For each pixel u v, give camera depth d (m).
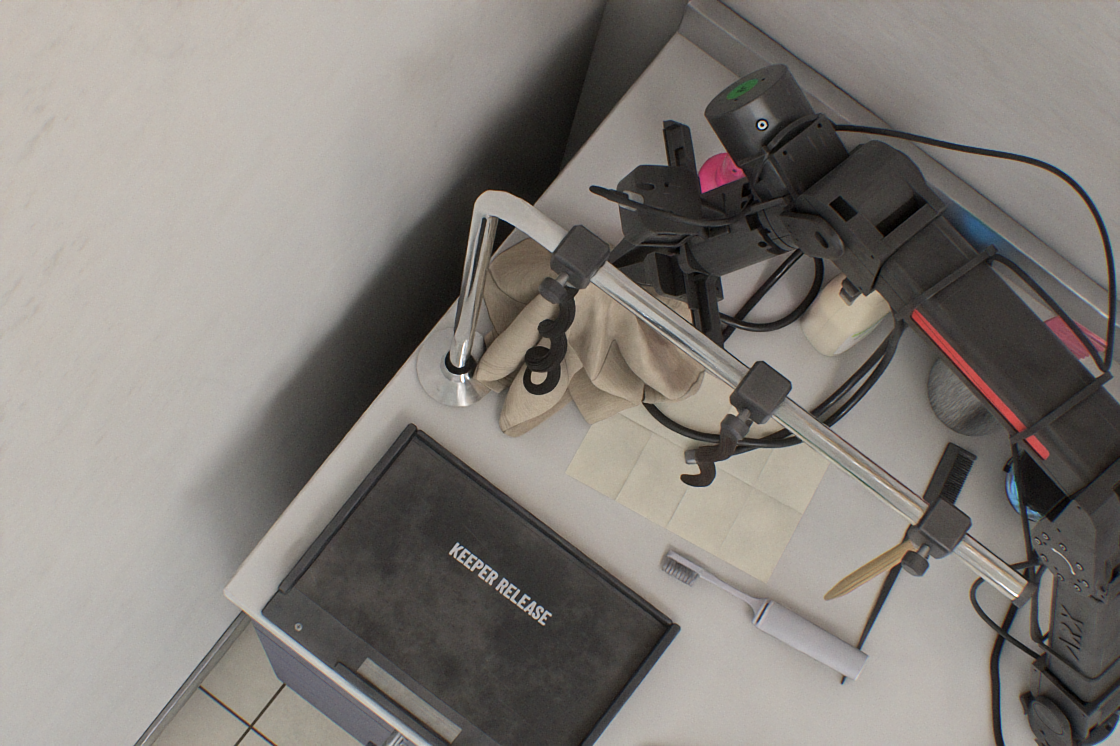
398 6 1.233
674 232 1.318
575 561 1.592
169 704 2.354
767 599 1.586
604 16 1.855
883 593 1.608
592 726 1.562
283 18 1.053
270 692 2.440
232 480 1.795
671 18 1.769
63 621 1.558
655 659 1.564
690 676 1.583
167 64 0.946
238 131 1.119
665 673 1.582
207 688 2.435
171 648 2.114
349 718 2.078
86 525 1.419
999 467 1.643
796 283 1.664
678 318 1.193
